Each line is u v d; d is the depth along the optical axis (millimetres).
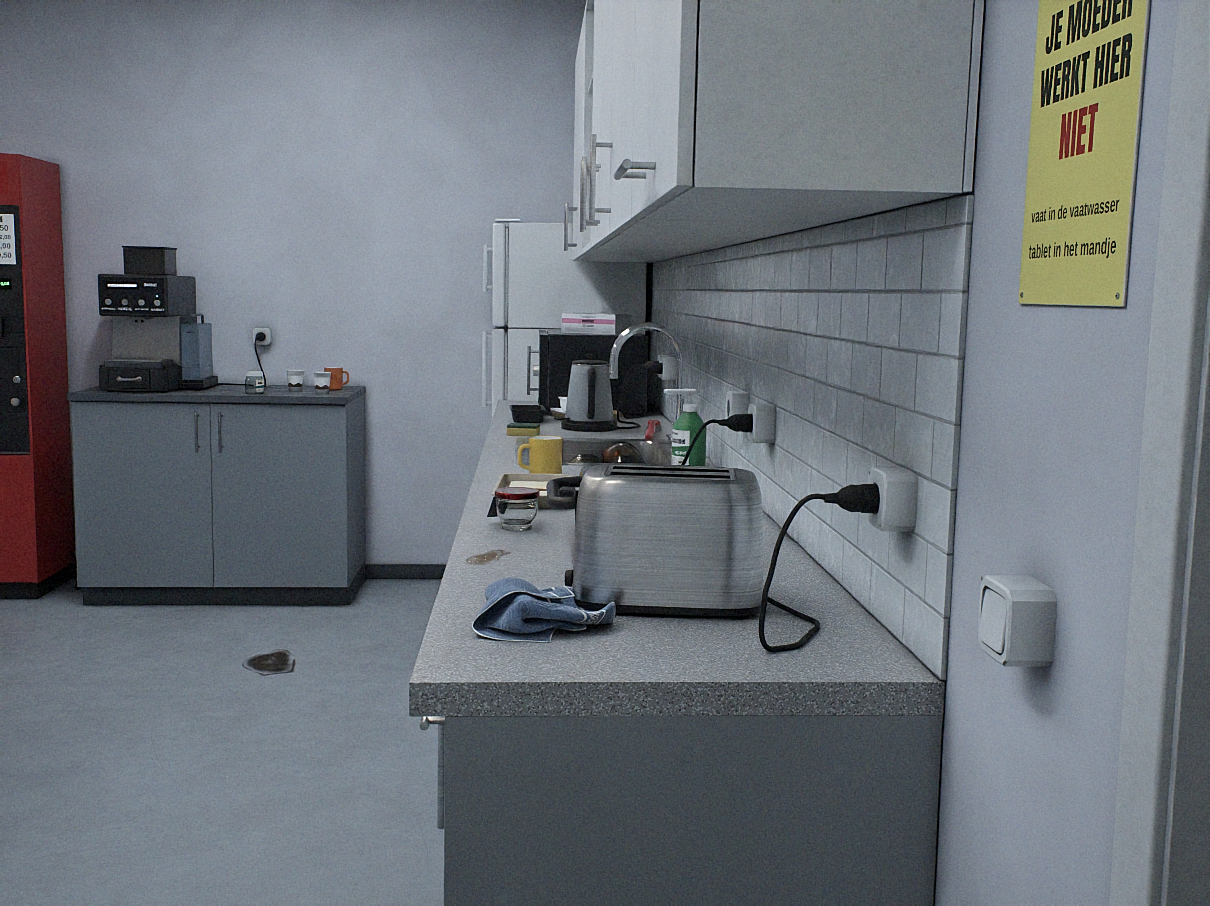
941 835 1399
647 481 1615
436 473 5486
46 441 5089
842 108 1295
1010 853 1201
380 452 5458
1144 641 912
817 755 1386
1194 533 873
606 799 1377
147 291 4846
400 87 5262
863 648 1509
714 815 1387
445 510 5510
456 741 1357
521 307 4755
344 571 4979
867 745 1388
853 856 1404
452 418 5459
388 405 5433
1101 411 1018
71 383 5335
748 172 1297
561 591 1626
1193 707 889
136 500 4889
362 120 5269
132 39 5169
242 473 4902
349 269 5346
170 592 5006
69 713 3749
